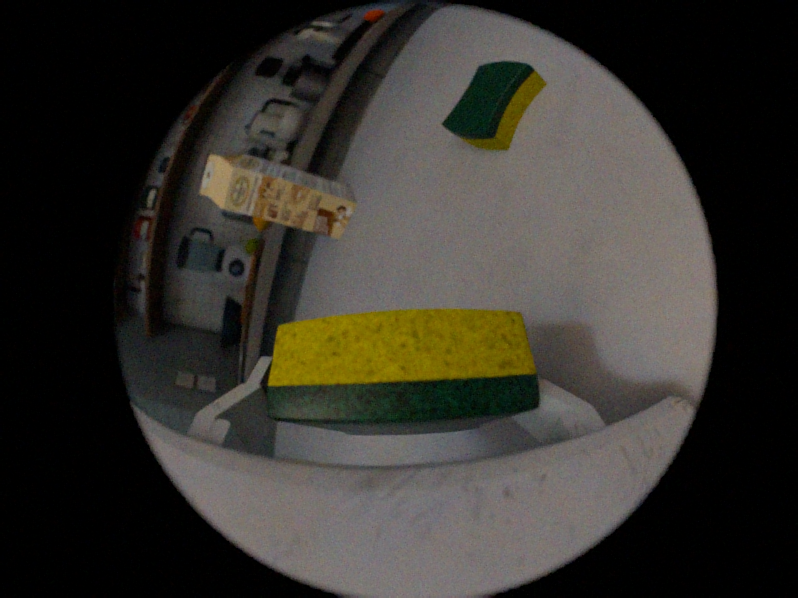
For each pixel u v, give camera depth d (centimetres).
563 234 13.9
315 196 37.5
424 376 5.8
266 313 72.1
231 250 90.6
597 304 11.8
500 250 17.6
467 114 18.3
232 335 97.0
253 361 71.6
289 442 56.7
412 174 28.8
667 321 8.5
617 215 11.1
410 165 29.6
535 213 15.6
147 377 60.5
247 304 71.6
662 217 8.8
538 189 15.6
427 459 19.5
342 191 42.0
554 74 14.1
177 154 59.3
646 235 9.7
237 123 81.5
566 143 13.8
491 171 19.2
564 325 13.2
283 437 62.9
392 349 6.2
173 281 92.7
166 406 58.7
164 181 59.1
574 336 12.6
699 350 6.4
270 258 63.8
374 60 55.0
